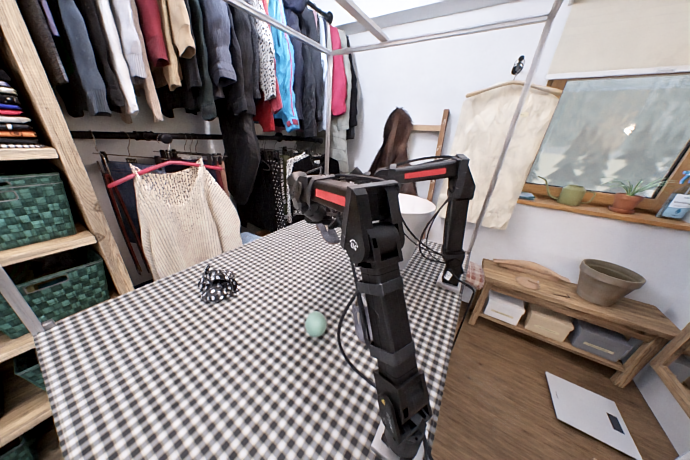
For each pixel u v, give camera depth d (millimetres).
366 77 1810
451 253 762
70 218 705
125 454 369
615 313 1239
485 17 1328
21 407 755
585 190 1366
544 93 1196
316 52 1326
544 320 1454
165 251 928
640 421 1163
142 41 727
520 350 1524
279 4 1068
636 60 1080
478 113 1376
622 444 1050
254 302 707
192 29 813
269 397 459
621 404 1236
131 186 979
